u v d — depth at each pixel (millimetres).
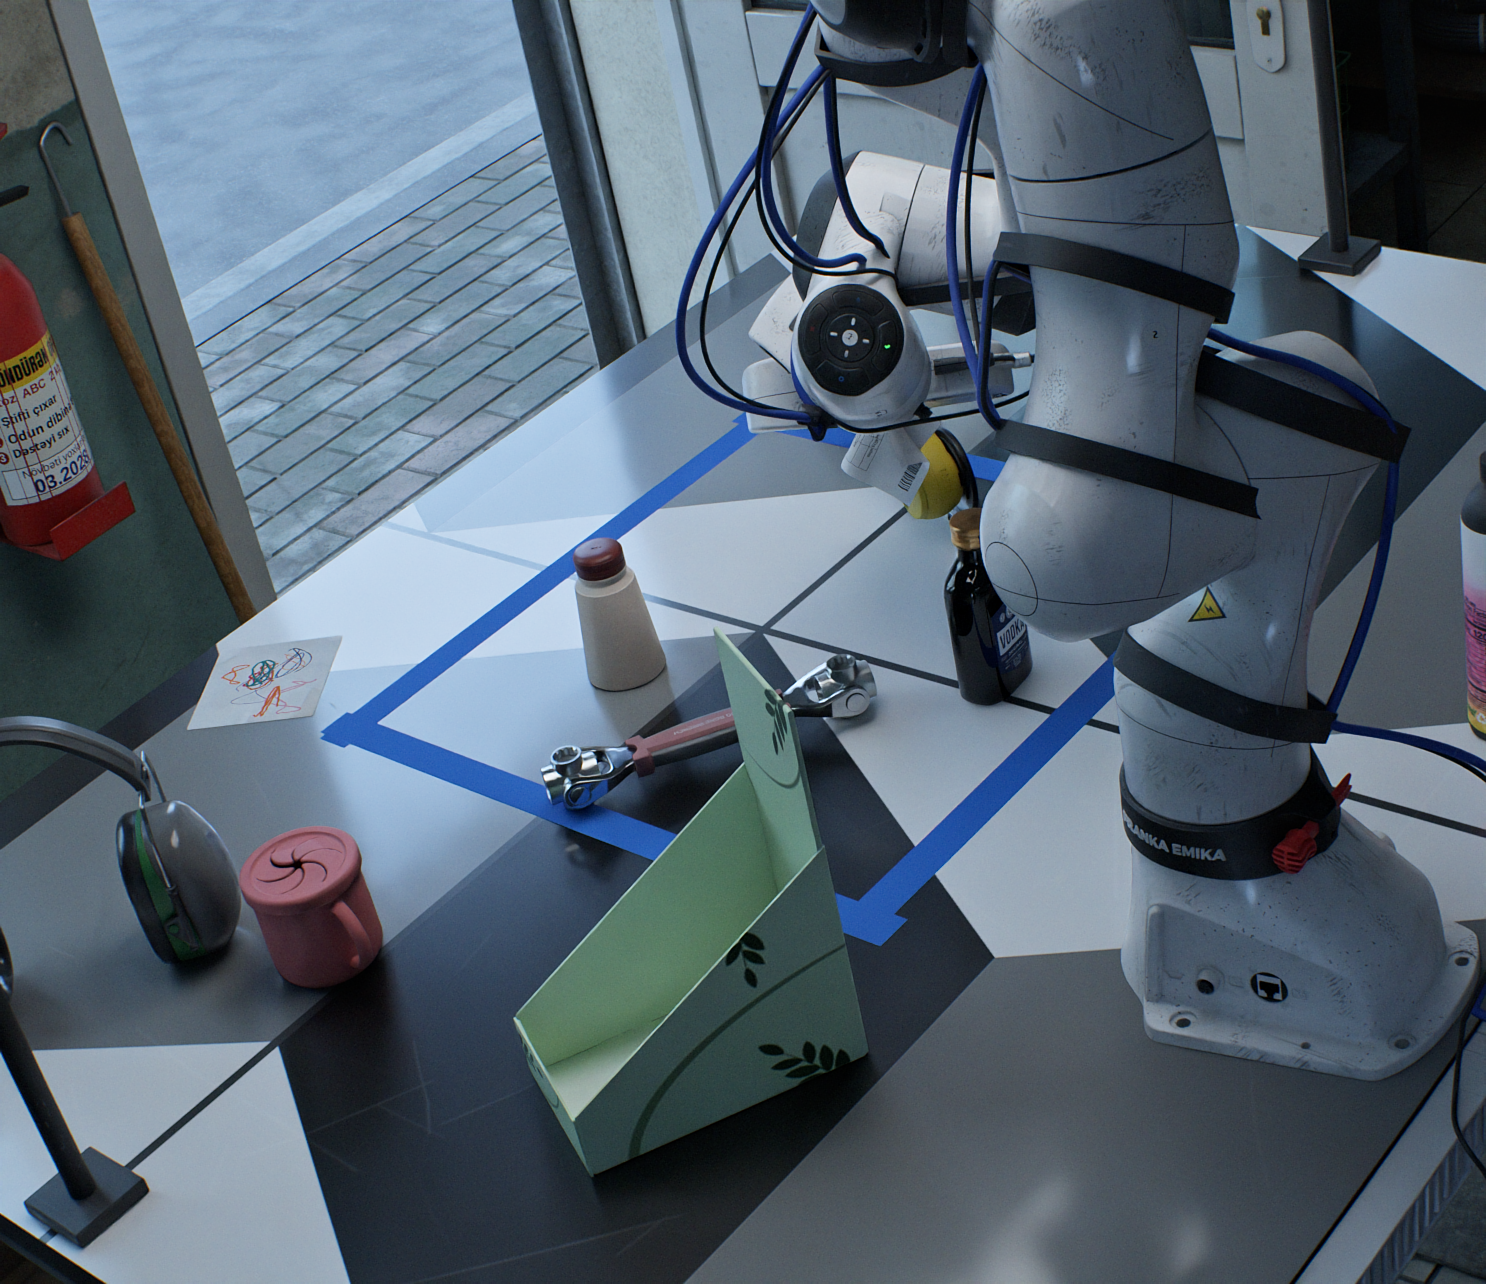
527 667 1959
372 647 2029
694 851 1530
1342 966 1408
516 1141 1508
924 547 1998
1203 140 1242
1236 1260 1322
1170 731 1387
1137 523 1275
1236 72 2653
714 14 3084
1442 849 1572
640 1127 1467
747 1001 1457
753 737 1470
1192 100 1233
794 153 3152
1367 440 1343
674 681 1903
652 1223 1429
